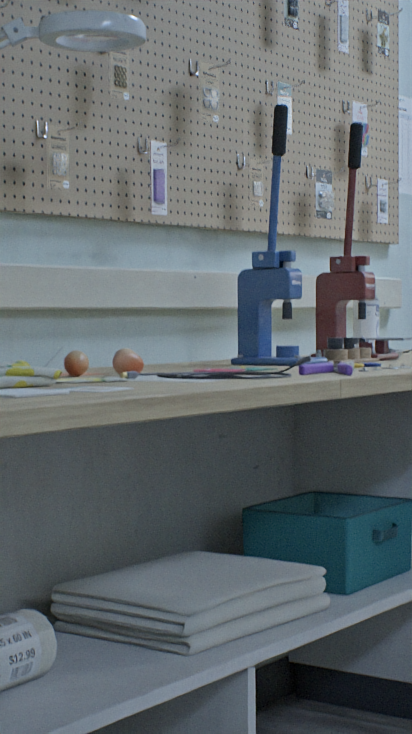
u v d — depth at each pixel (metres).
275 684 3.240
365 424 3.124
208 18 2.908
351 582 2.684
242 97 3.025
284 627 2.410
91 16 1.982
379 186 3.489
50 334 2.545
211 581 2.397
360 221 3.498
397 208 3.673
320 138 3.318
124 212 2.678
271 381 2.052
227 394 1.881
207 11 2.904
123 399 1.688
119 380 2.067
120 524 2.689
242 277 2.705
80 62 2.558
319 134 3.314
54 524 2.523
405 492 3.069
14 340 2.463
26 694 1.997
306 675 3.247
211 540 2.958
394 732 2.995
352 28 3.444
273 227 2.681
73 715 1.891
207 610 2.254
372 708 3.142
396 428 3.077
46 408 1.567
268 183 3.122
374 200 3.561
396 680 3.102
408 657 3.081
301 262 3.311
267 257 2.662
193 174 2.872
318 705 3.204
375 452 3.112
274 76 3.136
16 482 2.435
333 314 2.950
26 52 2.433
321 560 2.703
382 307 3.597
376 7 3.550
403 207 3.769
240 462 3.049
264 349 2.706
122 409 1.685
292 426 3.236
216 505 2.972
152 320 2.810
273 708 3.182
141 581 2.407
